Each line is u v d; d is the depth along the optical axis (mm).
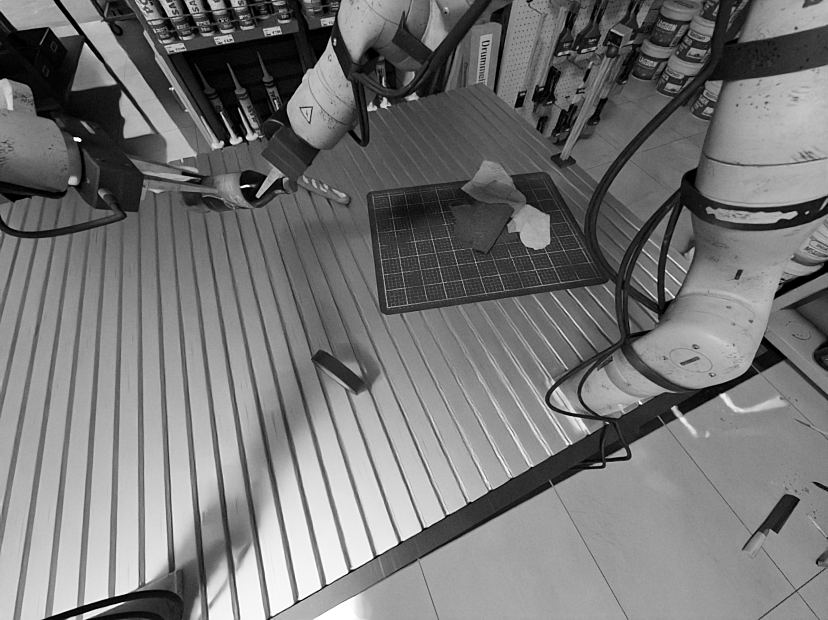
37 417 623
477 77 1581
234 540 519
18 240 868
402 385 649
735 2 2142
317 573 496
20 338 712
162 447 592
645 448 1293
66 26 3595
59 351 695
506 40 1593
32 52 2404
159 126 2534
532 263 805
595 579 1084
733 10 2178
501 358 677
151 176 398
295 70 1526
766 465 1257
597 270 791
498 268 797
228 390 647
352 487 557
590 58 1858
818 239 1234
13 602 482
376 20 282
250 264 830
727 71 229
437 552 1125
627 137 2399
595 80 811
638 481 1233
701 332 335
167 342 703
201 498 550
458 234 838
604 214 897
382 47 313
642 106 2621
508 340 698
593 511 1184
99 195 340
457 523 530
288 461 578
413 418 615
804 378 1436
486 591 1070
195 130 2500
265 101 1586
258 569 501
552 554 1120
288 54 1465
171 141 2427
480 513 537
